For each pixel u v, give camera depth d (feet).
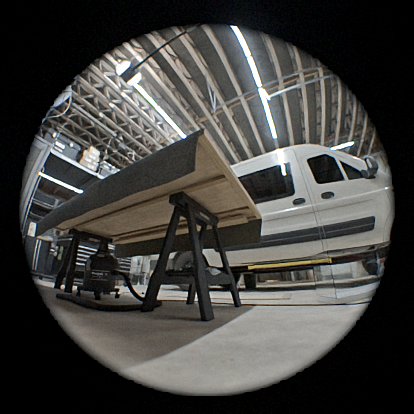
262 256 8.271
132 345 1.340
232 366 1.003
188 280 4.226
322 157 8.777
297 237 7.608
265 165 10.267
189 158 2.076
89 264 4.525
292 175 8.998
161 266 3.391
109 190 2.836
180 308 3.605
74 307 2.717
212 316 2.566
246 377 0.834
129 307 3.021
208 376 0.874
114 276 4.900
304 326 1.786
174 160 2.207
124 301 4.390
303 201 8.150
